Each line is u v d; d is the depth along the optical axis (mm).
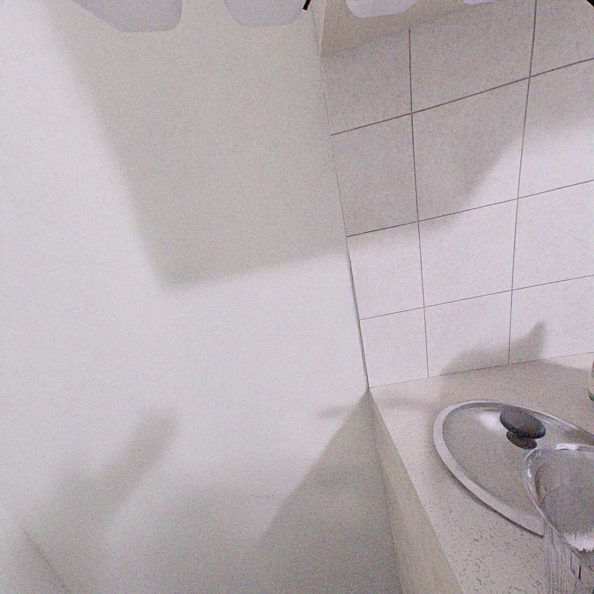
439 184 364
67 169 375
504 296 414
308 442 527
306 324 444
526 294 412
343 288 422
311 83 336
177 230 398
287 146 359
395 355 452
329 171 368
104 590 689
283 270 415
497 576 214
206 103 345
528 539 231
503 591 206
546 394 374
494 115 338
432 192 367
